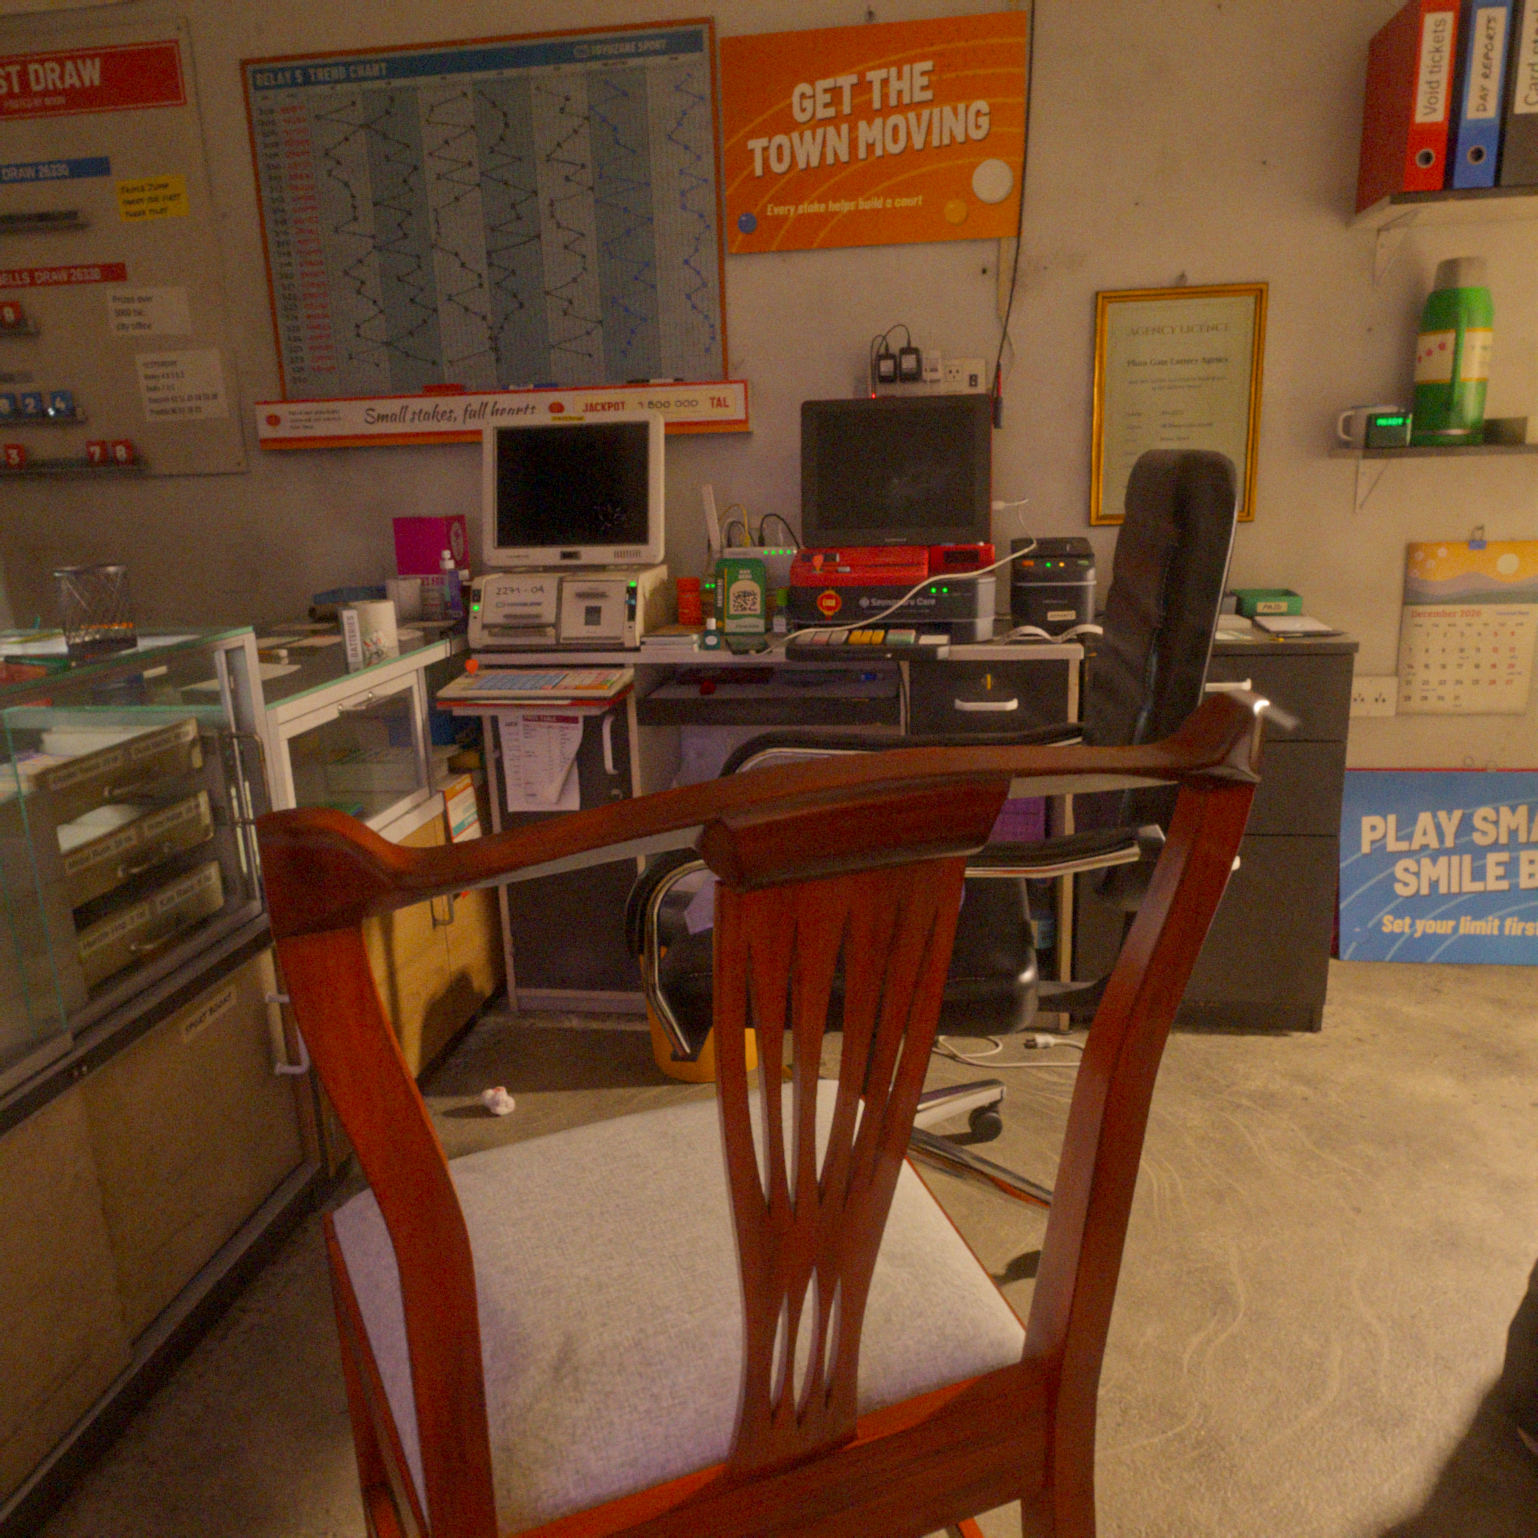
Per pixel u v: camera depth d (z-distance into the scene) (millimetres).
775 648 2281
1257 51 2360
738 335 2634
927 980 645
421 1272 601
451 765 2382
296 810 506
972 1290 930
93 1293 1358
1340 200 2402
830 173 2511
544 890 2457
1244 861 2251
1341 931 2648
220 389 2825
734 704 2302
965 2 2413
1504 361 2429
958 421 2349
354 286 2722
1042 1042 2306
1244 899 2269
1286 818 2220
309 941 514
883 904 607
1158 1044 745
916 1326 890
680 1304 887
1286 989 2299
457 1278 612
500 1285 917
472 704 2173
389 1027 551
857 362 2611
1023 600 2295
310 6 2597
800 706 2284
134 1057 1454
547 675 2256
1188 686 1357
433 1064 2286
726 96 2504
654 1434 809
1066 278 2510
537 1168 1063
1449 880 2615
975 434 2346
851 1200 697
